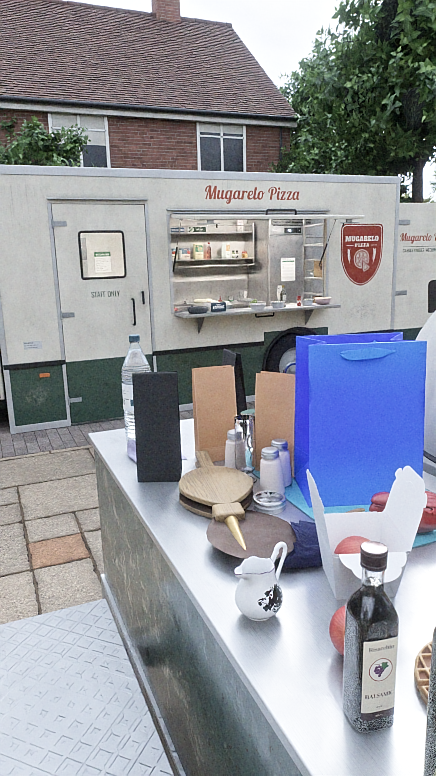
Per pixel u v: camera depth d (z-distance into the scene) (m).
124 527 1.457
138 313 5.386
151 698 1.357
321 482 1.203
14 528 3.336
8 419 5.507
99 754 0.965
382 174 12.833
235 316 5.780
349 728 0.649
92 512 3.518
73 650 1.225
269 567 0.862
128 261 5.249
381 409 1.182
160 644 1.228
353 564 0.833
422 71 10.747
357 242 6.158
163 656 1.214
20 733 1.013
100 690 1.109
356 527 0.980
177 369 5.654
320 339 1.284
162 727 1.272
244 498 1.200
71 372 5.255
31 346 5.071
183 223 7.609
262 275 7.704
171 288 5.456
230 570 0.982
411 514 0.879
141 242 5.260
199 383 1.459
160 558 1.139
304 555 0.976
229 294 8.061
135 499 1.283
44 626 1.308
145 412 1.358
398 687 0.708
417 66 12.062
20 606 2.580
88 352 5.278
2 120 11.609
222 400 1.481
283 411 1.359
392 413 1.185
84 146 11.329
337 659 0.760
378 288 6.388
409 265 6.601
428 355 1.522
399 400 1.181
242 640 0.803
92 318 5.229
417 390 1.180
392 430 1.191
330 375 1.165
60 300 5.087
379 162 12.958
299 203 5.798
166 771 0.930
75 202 4.967
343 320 6.294
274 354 6.069
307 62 20.717
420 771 0.593
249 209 5.571
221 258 7.833
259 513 1.137
